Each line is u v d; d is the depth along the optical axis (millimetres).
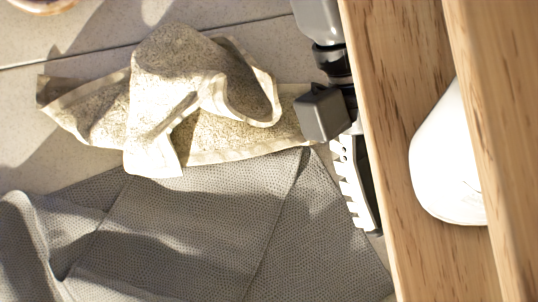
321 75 1234
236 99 1204
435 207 672
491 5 357
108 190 1224
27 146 1231
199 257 1202
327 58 898
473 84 358
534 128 354
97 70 1236
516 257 352
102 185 1225
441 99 570
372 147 717
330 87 916
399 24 721
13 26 1240
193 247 1203
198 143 1203
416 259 711
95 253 1212
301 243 1219
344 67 896
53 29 1240
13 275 1209
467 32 357
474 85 357
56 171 1229
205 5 1240
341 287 1212
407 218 713
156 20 1240
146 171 1209
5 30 1240
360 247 1219
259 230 1217
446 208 650
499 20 357
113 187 1225
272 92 1177
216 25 1239
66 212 1209
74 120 1207
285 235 1220
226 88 1181
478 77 356
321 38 899
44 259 1218
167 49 1195
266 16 1240
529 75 356
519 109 355
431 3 722
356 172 952
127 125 1205
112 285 1191
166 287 1206
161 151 1188
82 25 1240
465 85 370
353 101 901
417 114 717
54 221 1207
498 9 357
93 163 1229
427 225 712
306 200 1222
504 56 356
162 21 1239
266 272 1216
